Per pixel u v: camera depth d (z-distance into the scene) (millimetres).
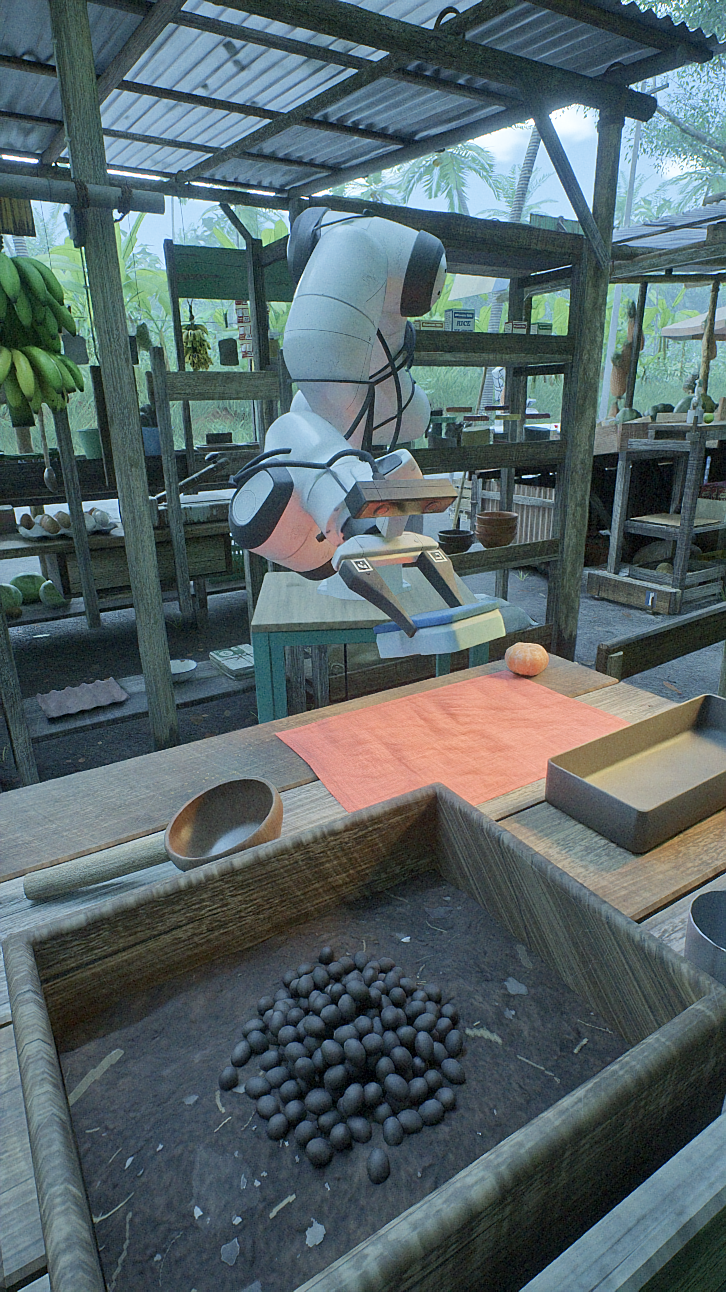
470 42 1948
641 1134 299
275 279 3351
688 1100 316
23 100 2808
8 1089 391
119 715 2131
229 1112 331
